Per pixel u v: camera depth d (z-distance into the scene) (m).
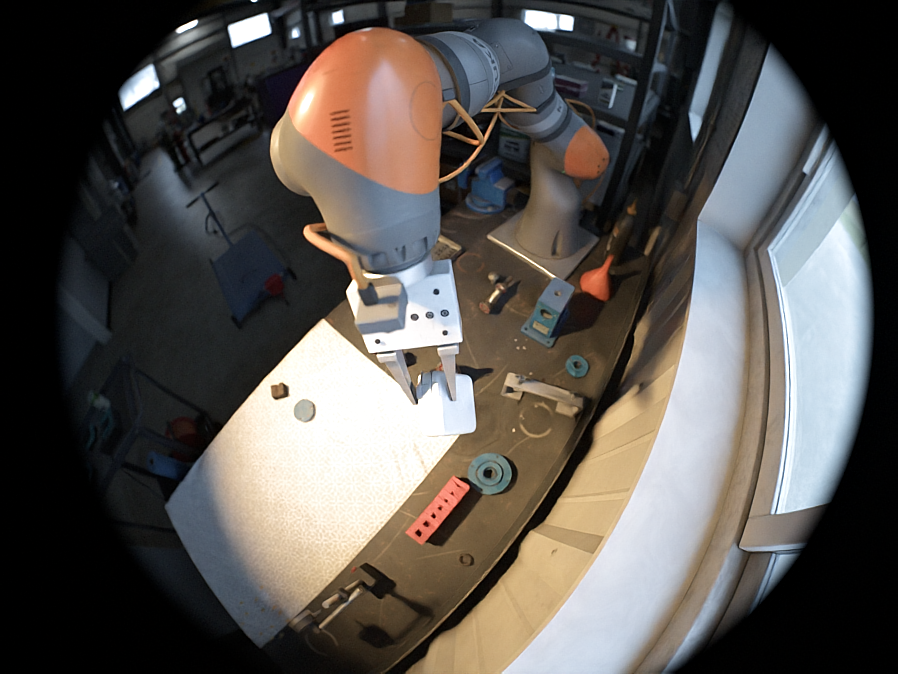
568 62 6.943
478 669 0.183
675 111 2.371
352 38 0.129
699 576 0.158
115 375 0.670
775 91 0.197
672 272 0.667
